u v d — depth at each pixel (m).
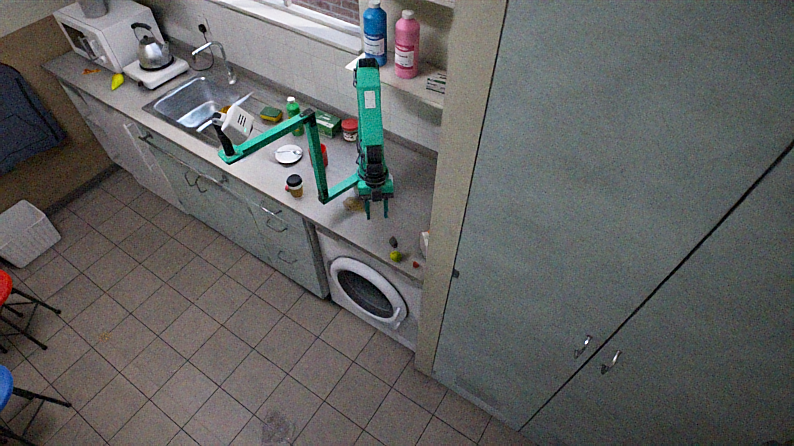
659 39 0.651
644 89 0.713
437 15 1.510
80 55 2.548
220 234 2.847
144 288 2.585
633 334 1.137
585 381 1.429
